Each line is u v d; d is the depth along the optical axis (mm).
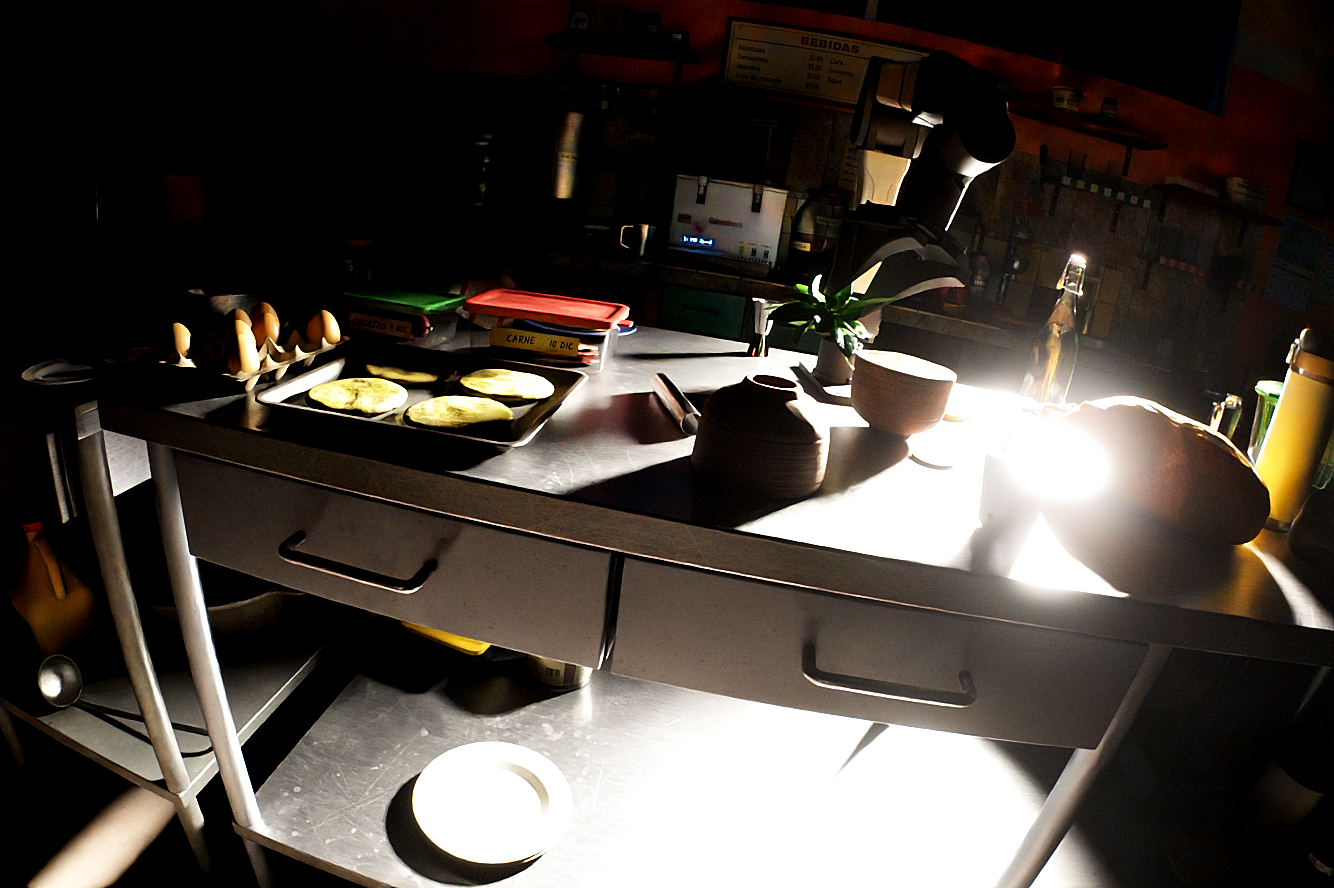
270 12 2751
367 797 994
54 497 672
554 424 711
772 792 1142
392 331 892
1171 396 2412
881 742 1288
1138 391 2196
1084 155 2478
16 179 2391
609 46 2459
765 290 2300
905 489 677
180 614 736
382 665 1297
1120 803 1145
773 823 1075
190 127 3008
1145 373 2165
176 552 706
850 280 661
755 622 575
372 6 2693
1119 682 543
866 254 650
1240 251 2466
